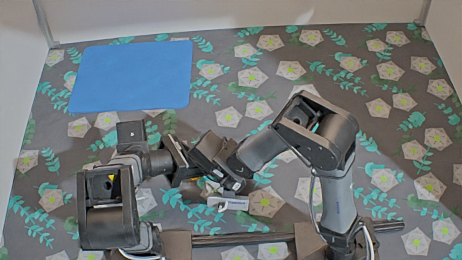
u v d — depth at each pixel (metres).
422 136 1.303
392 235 1.120
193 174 1.134
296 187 1.218
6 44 1.244
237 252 1.113
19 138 1.320
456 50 1.373
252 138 0.935
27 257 1.109
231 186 1.055
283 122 0.779
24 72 1.375
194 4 1.528
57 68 1.530
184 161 1.066
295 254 1.103
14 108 1.294
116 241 0.708
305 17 1.591
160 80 1.464
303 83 1.441
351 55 1.514
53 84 1.484
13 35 1.292
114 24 1.565
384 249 1.098
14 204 1.206
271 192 1.212
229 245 1.120
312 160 0.799
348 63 1.491
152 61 1.519
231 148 1.040
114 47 1.572
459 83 1.376
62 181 1.250
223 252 1.114
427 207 1.162
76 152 1.310
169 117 1.376
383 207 1.170
